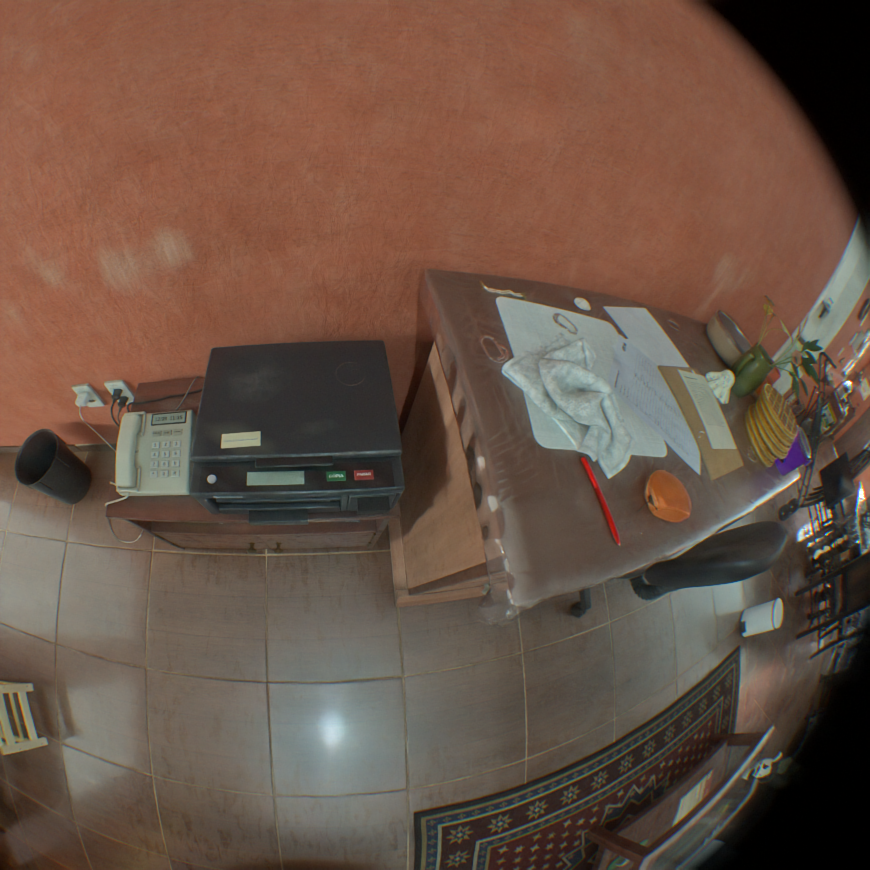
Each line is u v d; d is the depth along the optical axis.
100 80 0.252
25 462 1.010
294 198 0.510
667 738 0.557
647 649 0.824
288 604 1.019
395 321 0.782
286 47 0.276
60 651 0.855
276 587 1.047
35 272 0.535
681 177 0.331
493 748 0.735
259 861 0.497
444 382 0.657
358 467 0.618
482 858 0.457
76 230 0.483
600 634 0.899
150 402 0.857
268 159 0.442
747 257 0.405
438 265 0.641
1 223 0.403
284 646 0.949
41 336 0.702
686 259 0.506
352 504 0.659
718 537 0.476
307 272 0.654
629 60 0.172
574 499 0.392
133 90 0.289
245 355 0.727
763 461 0.393
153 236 0.538
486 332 0.545
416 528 0.900
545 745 0.708
